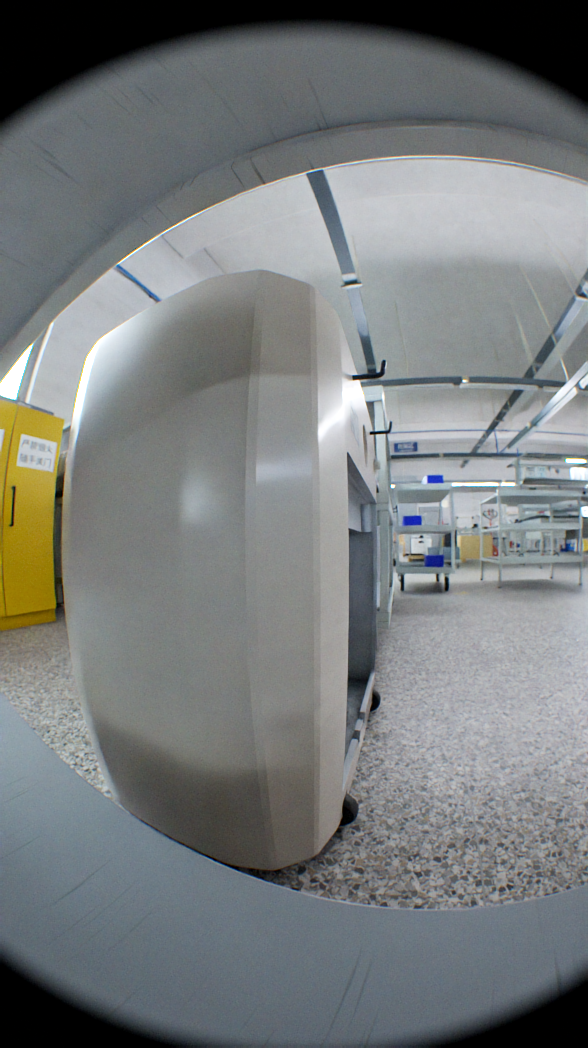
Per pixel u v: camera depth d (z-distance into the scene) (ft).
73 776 0.442
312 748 0.739
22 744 0.469
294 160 0.340
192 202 0.440
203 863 0.312
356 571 2.216
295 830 0.705
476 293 10.738
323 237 8.626
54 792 0.366
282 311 0.711
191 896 0.233
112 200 0.379
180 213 0.470
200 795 0.684
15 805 0.269
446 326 14.024
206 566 0.676
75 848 0.249
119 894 0.191
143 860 0.284
